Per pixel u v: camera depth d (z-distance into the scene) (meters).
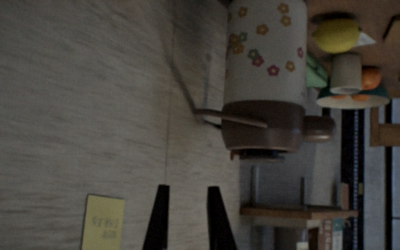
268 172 1.310
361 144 3.254
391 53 1.226
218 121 1.024
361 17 0.998
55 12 0.597
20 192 0.544
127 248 0.725
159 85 0.814
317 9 0.968
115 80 0.705
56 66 0.598
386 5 0.932
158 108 0.810
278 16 0.823
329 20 0.992
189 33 0.913
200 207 0.944
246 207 1.162
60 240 0.600
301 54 0.842
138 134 0.756
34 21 0.566
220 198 0.219
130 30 0.740
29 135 0.557
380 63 1.318
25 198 0.551
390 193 3.432
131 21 0.743
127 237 0.726
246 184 1.164
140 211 0.758
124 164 0.722
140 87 0.763
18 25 0.545
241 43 0.837
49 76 0.587
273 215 1.082
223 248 0.191
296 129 0.813
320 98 1.518
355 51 1.225
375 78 1.337
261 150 0.839
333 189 2.069
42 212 0.574
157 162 0.805
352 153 3.274
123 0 0.725
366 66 1.354
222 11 1.051
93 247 0.653
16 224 0.539
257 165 1.234
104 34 0.683
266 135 0.799
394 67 1.349
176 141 0.863
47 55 0.584
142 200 0.763
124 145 0.722
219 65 1.033
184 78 0.893
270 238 1.317
